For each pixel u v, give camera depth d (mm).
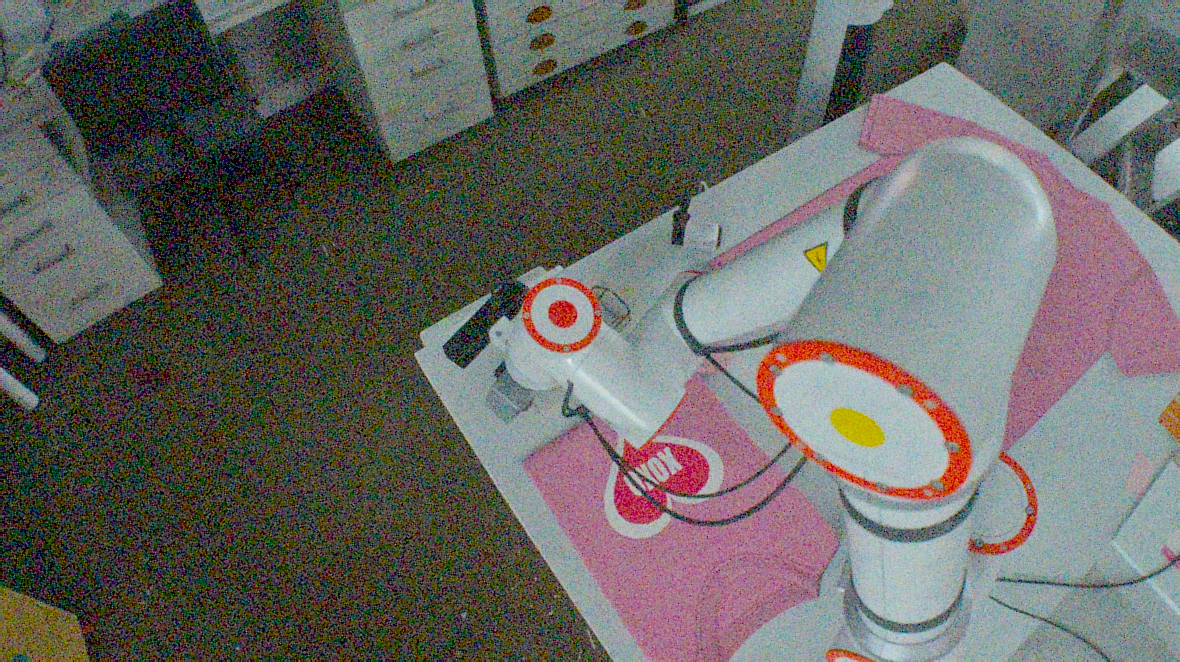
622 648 810
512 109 2535
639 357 720
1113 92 2538
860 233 371
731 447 927
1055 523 858
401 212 2282
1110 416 936
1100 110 2475
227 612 1599
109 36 1457
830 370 327
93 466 1818
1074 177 1198
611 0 2444
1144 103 2326
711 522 575
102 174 2000
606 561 851
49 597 1608
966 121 1275
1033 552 840
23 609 1319
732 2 2871
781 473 903
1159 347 989
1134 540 824
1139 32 2214
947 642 554
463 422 981
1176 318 1016
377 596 1620
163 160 1817
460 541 1690
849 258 358
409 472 1793
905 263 333
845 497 453
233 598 1618
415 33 2035
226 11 1674
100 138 1585
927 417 306
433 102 2255
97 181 1899
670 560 851
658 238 1147
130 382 1967
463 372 1025
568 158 2384
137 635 1562
